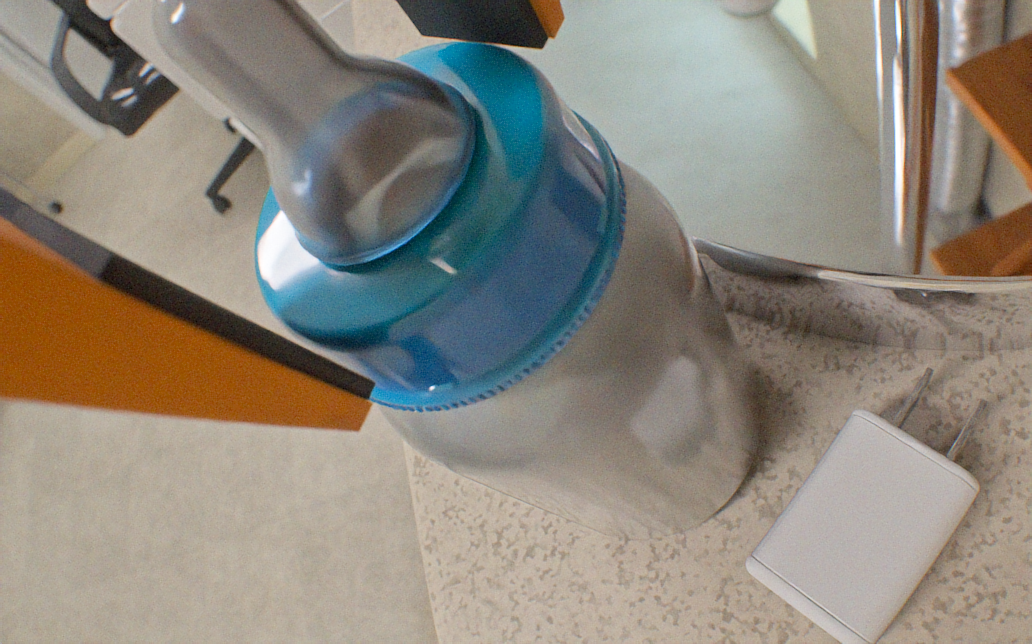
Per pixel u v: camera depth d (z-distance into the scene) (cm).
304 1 43.8
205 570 140.8
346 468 135.6
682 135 15.5
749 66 15.5
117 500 165.4
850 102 13.9
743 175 14.3
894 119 13.2
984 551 11.5
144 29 41.8
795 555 11.4
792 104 14.5
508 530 16.3
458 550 16.7
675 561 14.3
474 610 15.8
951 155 12.3
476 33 7.6
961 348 13.2
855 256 12.4
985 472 12.1
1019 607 10.7
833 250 12.7
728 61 15.9
